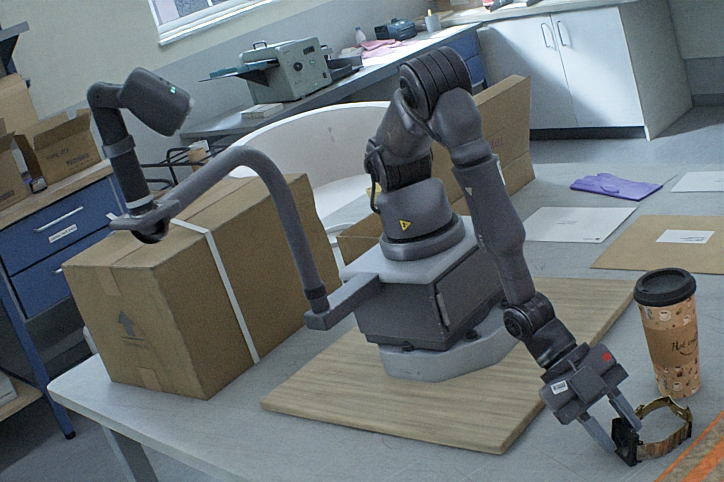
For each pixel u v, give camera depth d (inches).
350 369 56.57
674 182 70.77
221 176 40.80
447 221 51.80
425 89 38.64
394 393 52.08
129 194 35.04
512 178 79.32
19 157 147.83
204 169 39.99
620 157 174.68
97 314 63.82
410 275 49.71
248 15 181.85
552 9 178.27
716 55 180.57
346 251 74.69
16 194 126.52
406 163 48.86
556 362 40.68
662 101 181.80
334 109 147.43
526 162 80.76
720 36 177.75
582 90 184.06
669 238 61.01
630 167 77.18
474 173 39.17
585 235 66.23
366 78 170.36
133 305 59.92
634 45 173.08
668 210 65.93
